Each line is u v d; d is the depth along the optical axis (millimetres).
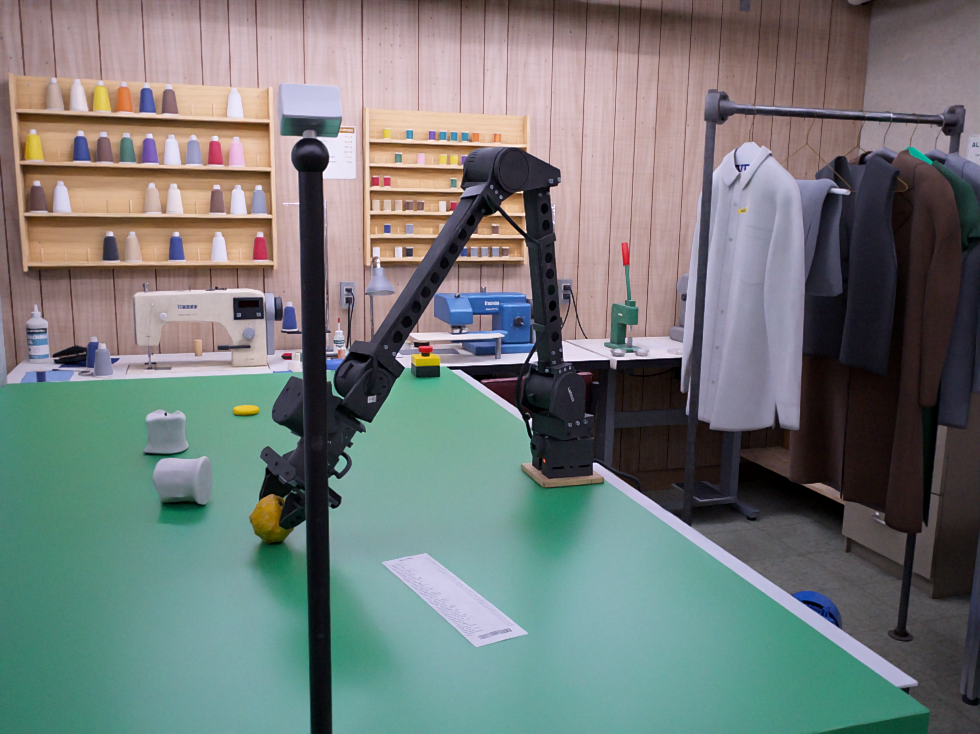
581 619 1050
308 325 657
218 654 956
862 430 2639
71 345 3407
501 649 976
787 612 1077
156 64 3324
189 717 839
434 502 1448
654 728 834
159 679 904
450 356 3535
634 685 908
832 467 2863
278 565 1189
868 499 2671
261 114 3459
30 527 1309
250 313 3206
